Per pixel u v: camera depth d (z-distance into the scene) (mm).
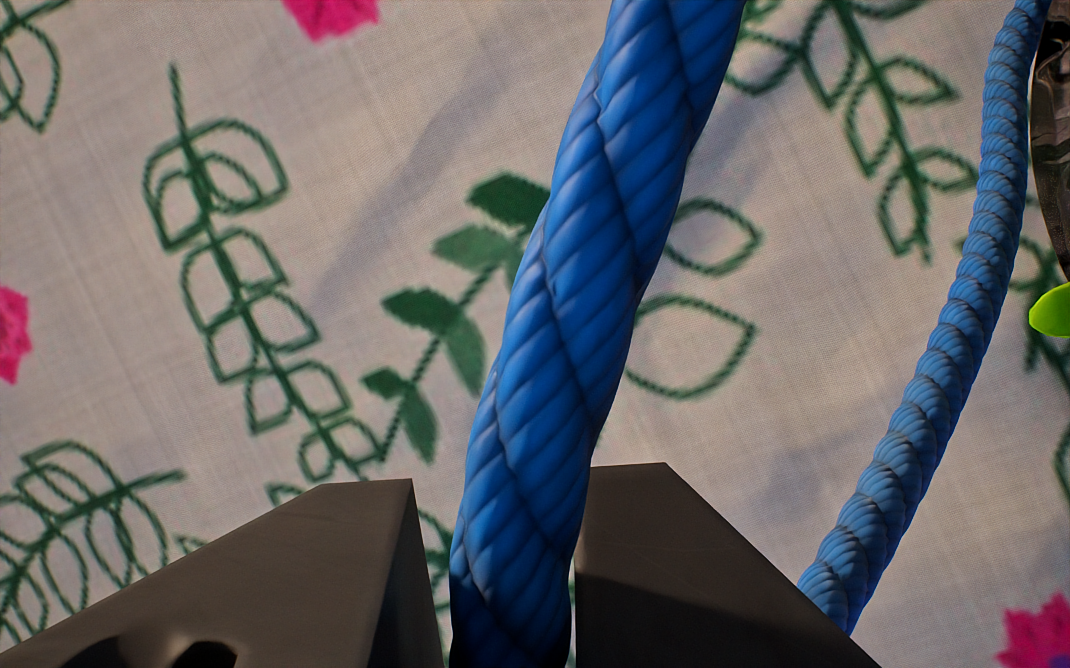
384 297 499
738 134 454
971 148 434
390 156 489
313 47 489
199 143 508
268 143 501
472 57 474
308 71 492
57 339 541
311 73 491
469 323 492
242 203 508
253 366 518
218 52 500
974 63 430
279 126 498
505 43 470
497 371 112
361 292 501
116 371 536
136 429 538
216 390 525
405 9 478
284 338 513
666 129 108
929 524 459
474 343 492
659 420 479
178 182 514
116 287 529
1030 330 439
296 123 496
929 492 457
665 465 123
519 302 111
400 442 507
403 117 485
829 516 468
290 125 497
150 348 529
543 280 110
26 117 527
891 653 470
